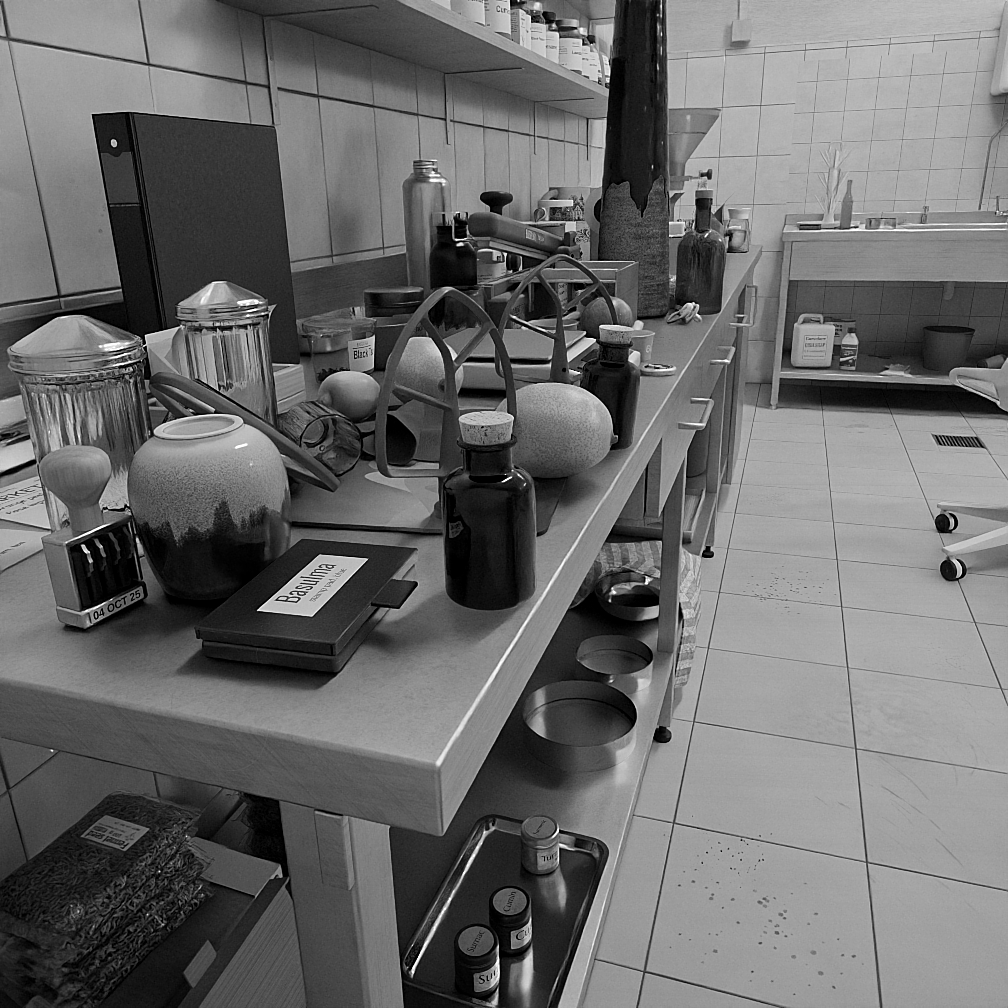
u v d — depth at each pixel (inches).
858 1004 47.75
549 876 45.75
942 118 169.79
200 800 49.21
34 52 34.31
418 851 47.81
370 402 32.03
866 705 75.08
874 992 48.44
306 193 54.17
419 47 59.71
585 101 98.81
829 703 75.49
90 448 16.93
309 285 54.01
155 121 33.44
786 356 187.64
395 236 66.77
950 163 171.90
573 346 39.38
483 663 15.76
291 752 13.84
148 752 14.97
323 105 55.15
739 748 69.74
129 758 15.19
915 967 49.93
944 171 172.68
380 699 14.71
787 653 83.76
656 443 33.23
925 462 139.70
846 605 92.97
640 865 57.94
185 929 34.84
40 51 34.57
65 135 36.11
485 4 63.79
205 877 37.41
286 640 15.42
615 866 46.50
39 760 37.75
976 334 180.67
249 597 16.95
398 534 21.83
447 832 49.18
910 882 55.99
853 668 80.97
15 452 27.47
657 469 43.13
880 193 177.58
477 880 45.60
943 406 174.19
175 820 34.30
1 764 35.98
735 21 174.10
